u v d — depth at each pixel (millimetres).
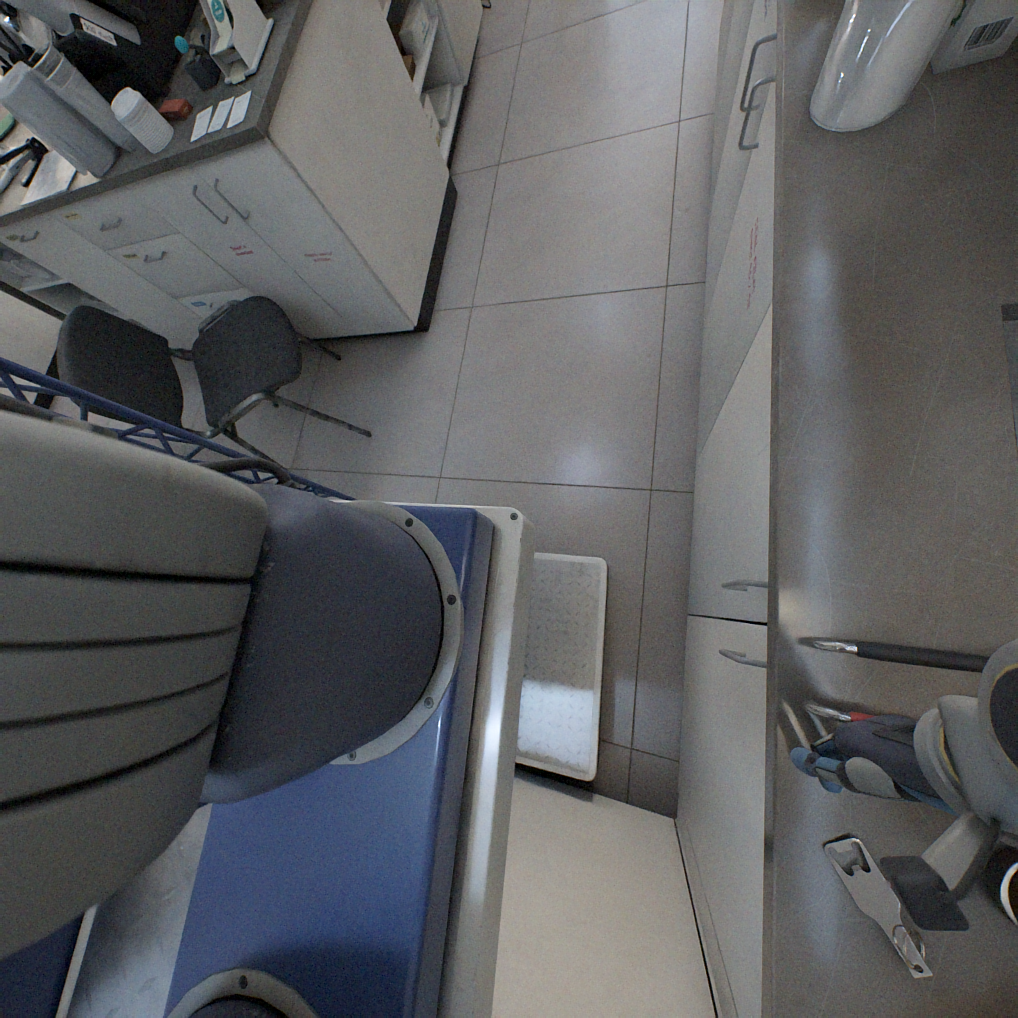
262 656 157
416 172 1639
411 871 206
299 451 1913
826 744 307
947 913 160
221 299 1723
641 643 1240
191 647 111
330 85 1192
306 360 2052
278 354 1437
